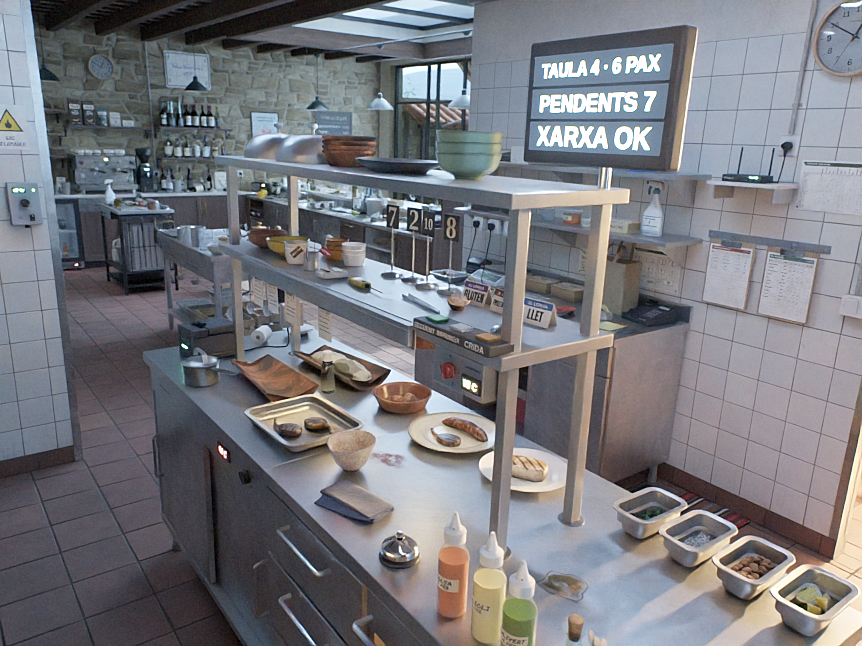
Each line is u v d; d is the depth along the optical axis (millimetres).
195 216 9295
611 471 3404
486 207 4308
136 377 5025
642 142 1287
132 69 8951
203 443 2341
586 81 1373
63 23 7597
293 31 8437
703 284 3414
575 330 1554
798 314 3036
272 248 2321
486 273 4283
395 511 1669
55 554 2960
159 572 2852
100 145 8928
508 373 1387
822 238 2943
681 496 3551
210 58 9484
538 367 3586
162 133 9336
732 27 3136
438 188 1435
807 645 1277
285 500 1757
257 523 2115
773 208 3090
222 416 2186
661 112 1247
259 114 10038
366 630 1512
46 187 3374
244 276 5173
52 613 2605
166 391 2643
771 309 3129
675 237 3397
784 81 2984
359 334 6260
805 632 1290
